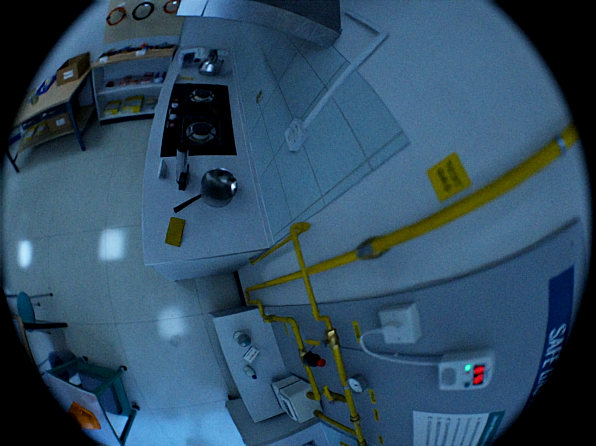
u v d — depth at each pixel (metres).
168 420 0.795
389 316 0.384
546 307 0.094
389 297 0.425
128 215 1.357
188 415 0.919
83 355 0.647
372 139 0.442
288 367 0.947
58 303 0.672
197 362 1.209
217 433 0.926
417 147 0.353
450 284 0.295
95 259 1.066
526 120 0.126
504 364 0.142
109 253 1.162
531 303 0.130
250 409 0.779
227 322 0.965
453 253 0.307
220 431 0.951
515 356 0.125
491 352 0.175
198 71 1.200
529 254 0.151
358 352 0.509
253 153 1.068
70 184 1.045
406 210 0.399
